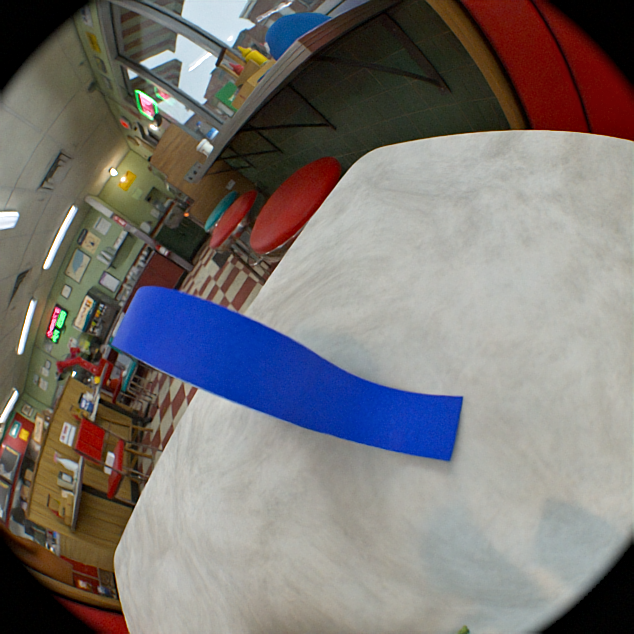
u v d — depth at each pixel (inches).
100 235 186.46
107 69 49.47
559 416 2.47
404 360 4.69
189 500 7.07
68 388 107.60
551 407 2.61
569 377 2.58
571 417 2.34
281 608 3.26
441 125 28.86
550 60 8.41
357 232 7.68
